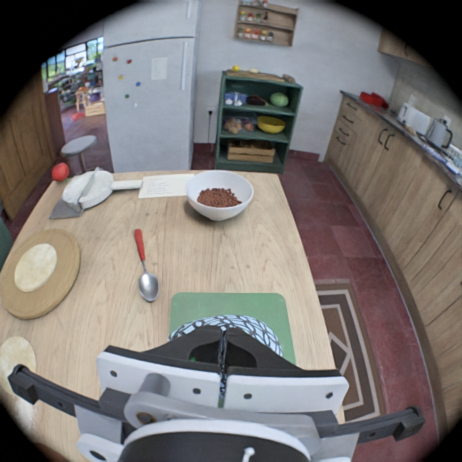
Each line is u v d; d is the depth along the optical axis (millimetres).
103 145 2385
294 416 59
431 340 1050
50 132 2018
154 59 1073
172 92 1285
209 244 519
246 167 2141
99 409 64
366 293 1442
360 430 67
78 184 590
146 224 538
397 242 1440
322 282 1459
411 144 1172
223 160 2088
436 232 1067
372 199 1707
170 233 527
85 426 54
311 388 72
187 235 529
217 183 599
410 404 958
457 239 901
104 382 71
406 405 957
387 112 1595
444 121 1159
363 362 1135
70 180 635
